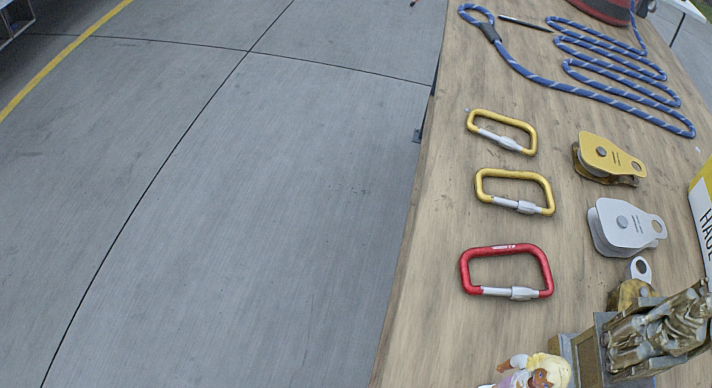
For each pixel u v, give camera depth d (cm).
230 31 226.9
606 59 74.1
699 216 44.2
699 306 18.4
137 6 253.7
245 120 176.4
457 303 37.9
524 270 40.5
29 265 120.9
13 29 183.6
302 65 205.6
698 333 18.4
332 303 125.4
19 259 121.7
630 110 61.0
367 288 129.5
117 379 101.4
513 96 60.2
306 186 154.7
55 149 159.5
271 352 113.6
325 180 157.2
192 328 115.8
